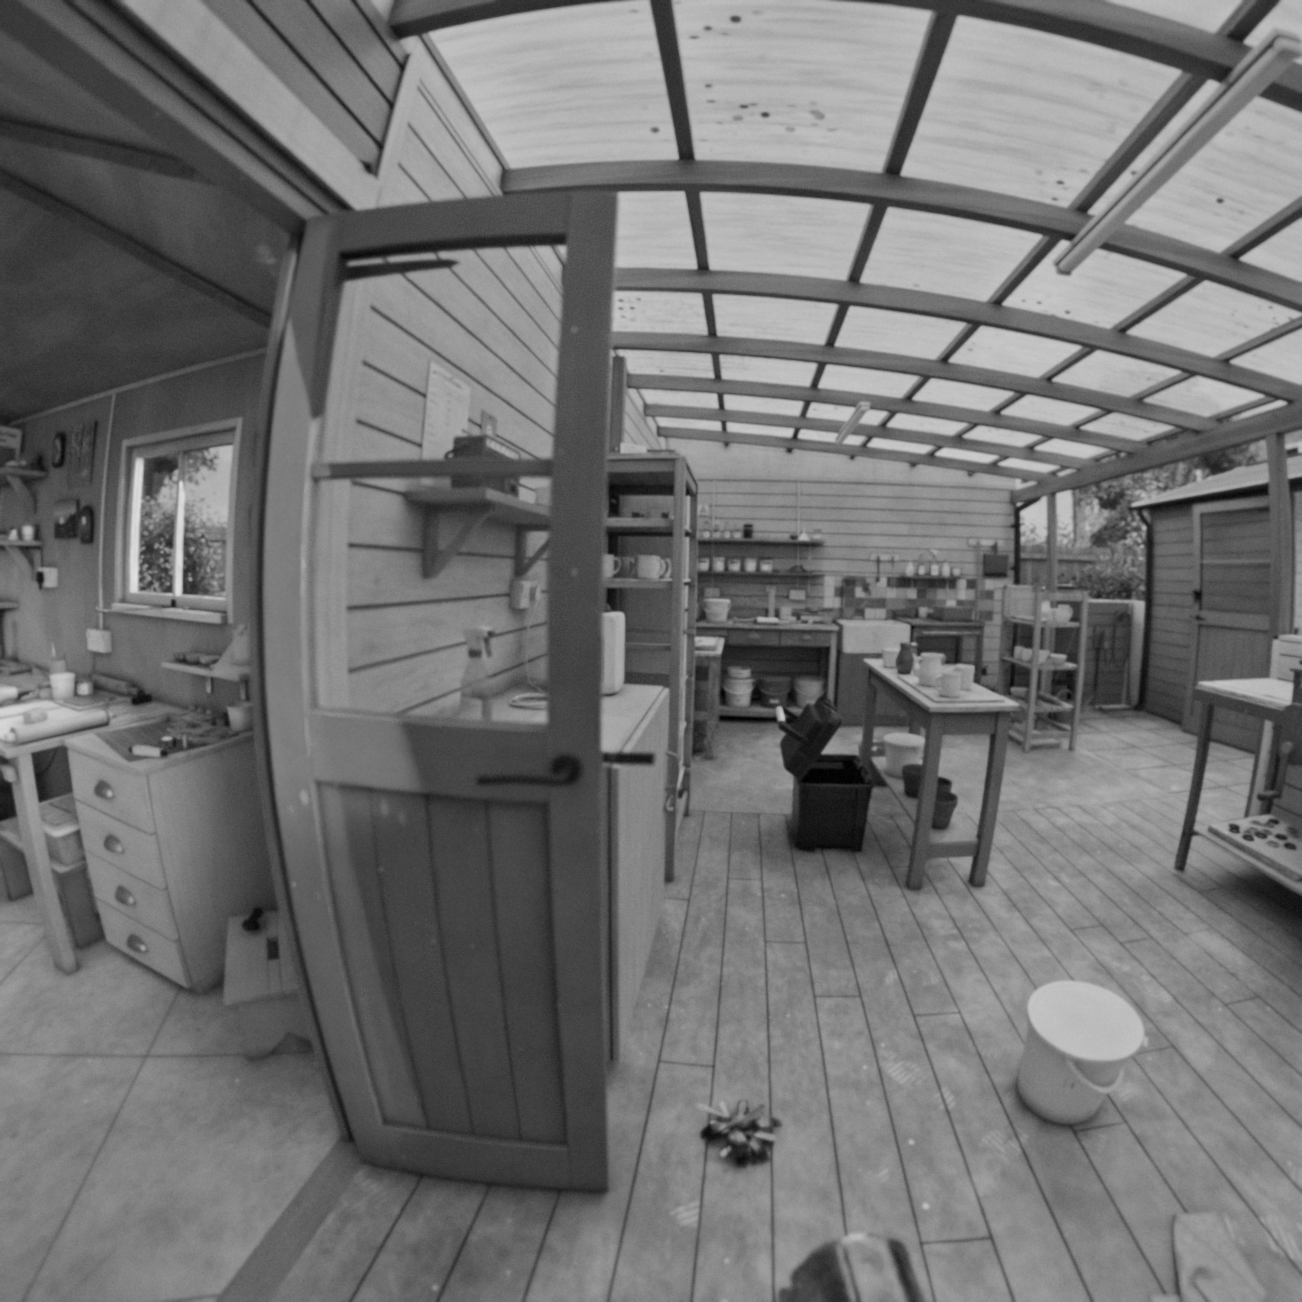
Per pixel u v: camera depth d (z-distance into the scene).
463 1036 0.758
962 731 1.942
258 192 0.643
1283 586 1.762
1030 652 3.764
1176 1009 1.019
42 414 1.775
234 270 1.149
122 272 1.117
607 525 2.190
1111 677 4.643
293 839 0.734
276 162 0.644
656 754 1.562
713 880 2.123
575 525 0.746
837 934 1.704
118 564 1.657
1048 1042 0.840
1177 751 3.138
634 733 1.295
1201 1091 0.748
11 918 1.080
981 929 1.622
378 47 0.793
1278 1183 0.492
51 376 1.535
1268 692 1.506
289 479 0.731
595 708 0.749
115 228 0.965
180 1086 0.787
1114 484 9.149
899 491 4.979
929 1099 0.949
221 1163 0.647
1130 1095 0.807
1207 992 1.039
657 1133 0.919
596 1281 0.573
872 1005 1.322
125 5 0.333
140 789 1.040
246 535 1.537
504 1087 0.761
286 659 0.733
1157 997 1.087
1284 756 1.231
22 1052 0.695
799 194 1.361
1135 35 0.594
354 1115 0.737
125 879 1.068
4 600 1.839
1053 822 2.386
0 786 1.807
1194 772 1.737
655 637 2.945
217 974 1.160
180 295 1.249
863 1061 1.108
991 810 1.909
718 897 1.990
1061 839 2.194
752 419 3.961
